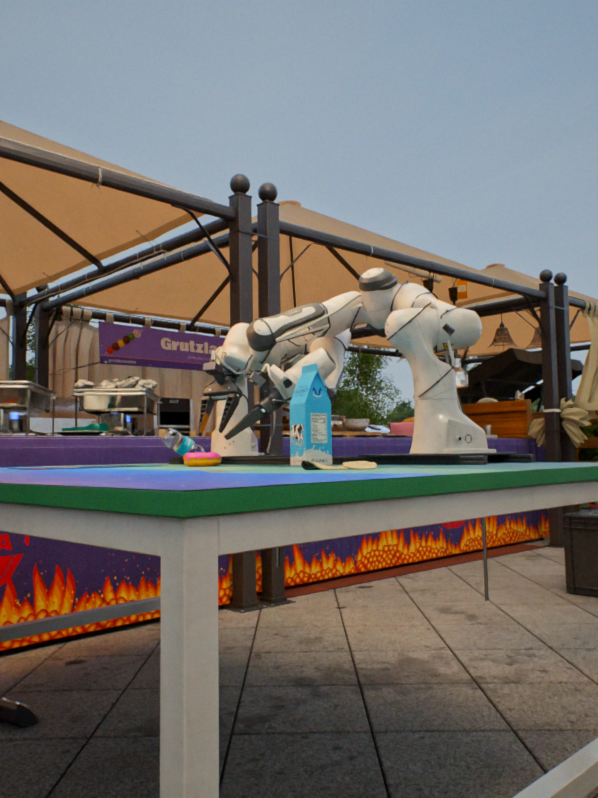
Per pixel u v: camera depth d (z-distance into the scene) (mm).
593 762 1296
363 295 2130
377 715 2122
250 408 3661
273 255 3831
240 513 747
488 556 5176
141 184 3319
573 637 2968
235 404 1999
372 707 2188
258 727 2046
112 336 6388
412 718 2095
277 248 3855
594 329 6210
